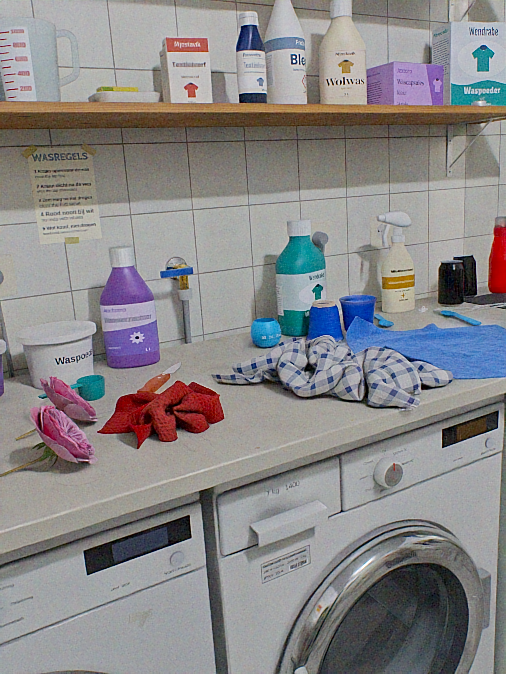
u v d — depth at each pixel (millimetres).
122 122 1184
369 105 1305
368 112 1307
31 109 978
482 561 1164
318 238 1546
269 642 930
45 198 1229
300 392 960
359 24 1524
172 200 1364
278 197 1498
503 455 1146
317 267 1373
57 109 998
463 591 1087
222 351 1300
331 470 925
